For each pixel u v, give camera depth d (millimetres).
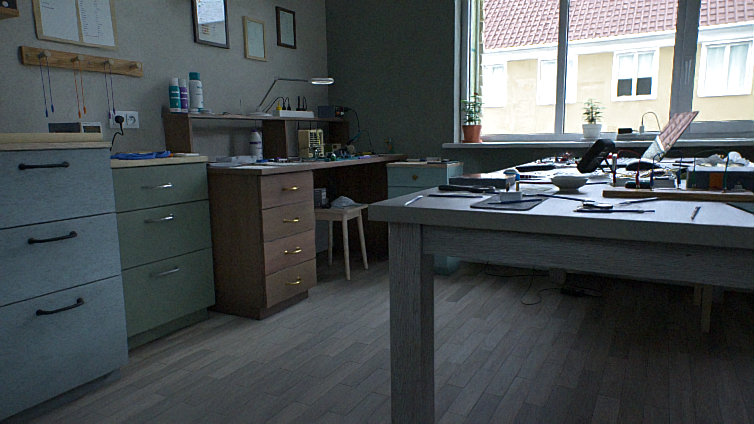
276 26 3477
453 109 3576
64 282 1750
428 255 1247
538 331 2375
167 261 2342
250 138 3178
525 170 2071
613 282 3118
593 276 3250
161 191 2294
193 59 2894
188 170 2416
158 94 2709
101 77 2440
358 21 3838
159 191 2285
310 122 3869
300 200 2713
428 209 1139
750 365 2028
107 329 1894
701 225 897
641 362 2054
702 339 2273
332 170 4001
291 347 2241
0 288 1588
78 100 2353
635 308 2666
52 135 1701
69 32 2298
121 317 1939
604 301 2777
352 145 3754
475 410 1714
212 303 2592
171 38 2763
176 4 2781
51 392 1738
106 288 1881
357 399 1795
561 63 3320
